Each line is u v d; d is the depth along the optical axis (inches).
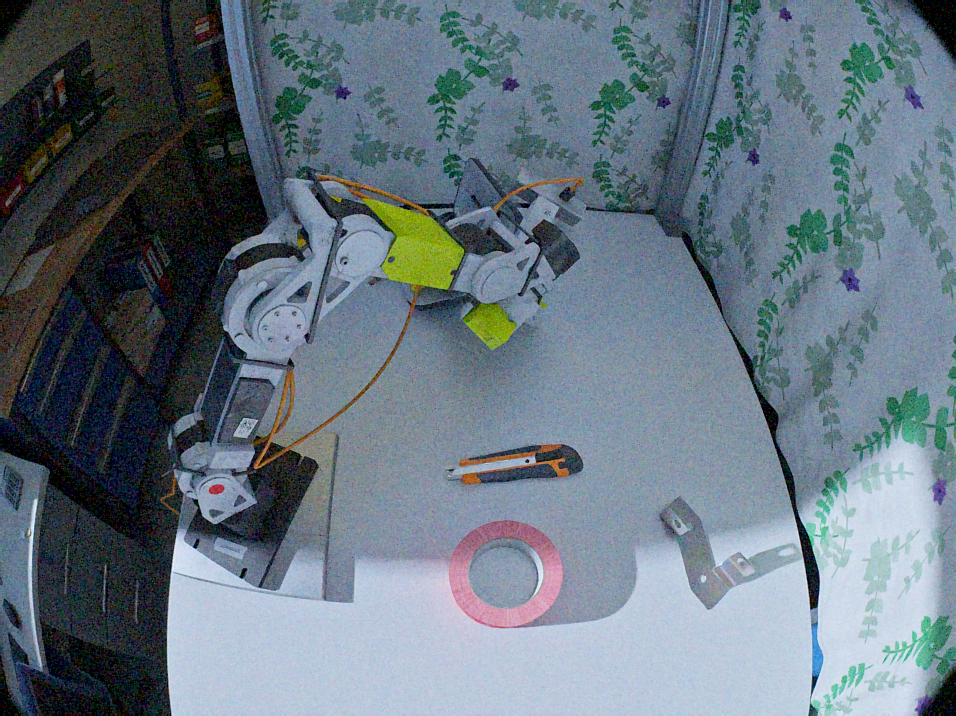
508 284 16.33
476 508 20.20
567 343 26.21
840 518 15.55
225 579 16.82
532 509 20.16
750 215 24.03
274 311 11.15
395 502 20.31
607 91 26.81
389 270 13.03
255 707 13.38
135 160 45.96
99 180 46.35
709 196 29.12
